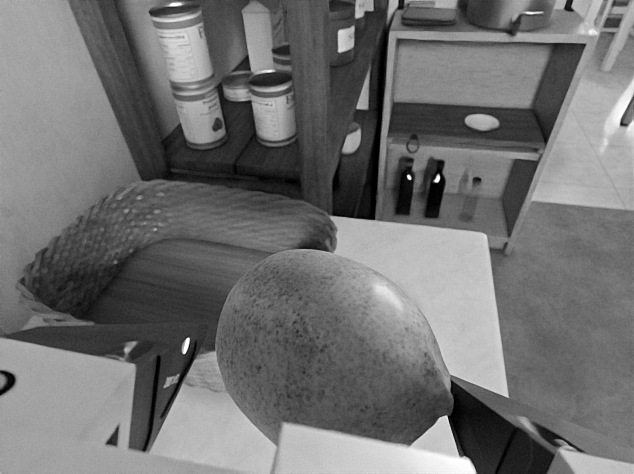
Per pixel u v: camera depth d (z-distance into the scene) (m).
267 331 0.127
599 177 2.046
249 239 0.526
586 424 1.160
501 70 1.447
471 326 0.434
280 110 0.676
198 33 0.610
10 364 0.072
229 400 0.385
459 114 1.498
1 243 0.486
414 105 1.571
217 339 0.150
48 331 0.094
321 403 0.117
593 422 1.164
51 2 0.514
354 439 0.057
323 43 0.483
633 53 3.290
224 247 0.536
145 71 0.711
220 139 0.727
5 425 0.060
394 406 0.117
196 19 0.598
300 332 0.122
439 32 1.169
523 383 1.259
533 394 1.232
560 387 1.245
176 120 0.825
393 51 1.232
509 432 0.099
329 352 0.117
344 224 0.568
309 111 0.546
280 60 0.765
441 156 1.728
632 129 2.387
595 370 1.281
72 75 0.559
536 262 1.634
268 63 0.941
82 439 0.062
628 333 1.374
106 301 0.476
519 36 1.131
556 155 2.214
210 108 0.682
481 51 1.420
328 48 0.509
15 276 0.510
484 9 1.141
